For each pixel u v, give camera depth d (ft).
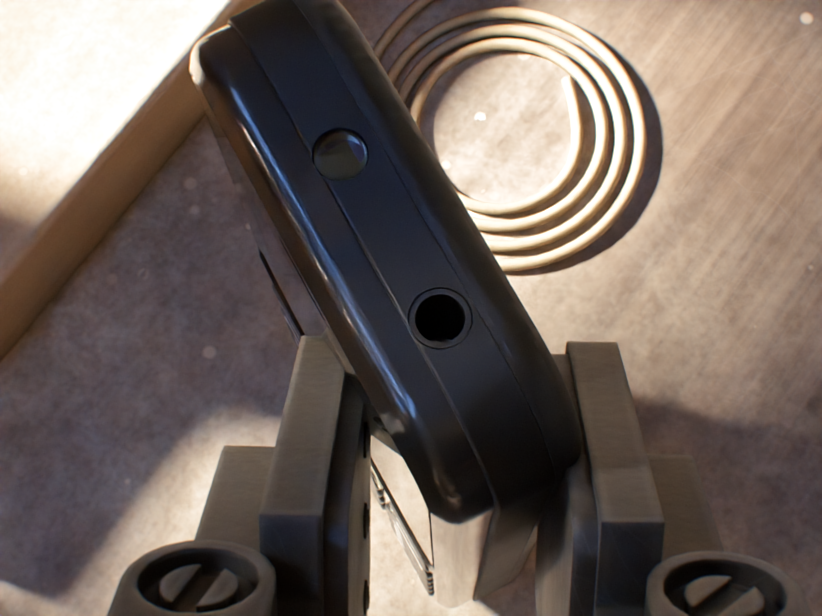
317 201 0.416
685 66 0.880
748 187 0.858
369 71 0.426
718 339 0.833
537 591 0.521
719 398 0.824
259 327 0.842
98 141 0.791
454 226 0.412
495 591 0.798
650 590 0.368
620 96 0.876
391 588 0.800
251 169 0.425
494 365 0.400
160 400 0.832
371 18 0.894
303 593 0.395
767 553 0.799
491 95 0.878
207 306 0.846
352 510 0.412
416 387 0.400
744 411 0.822
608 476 0.407
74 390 0.835
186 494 0.817
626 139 0.862
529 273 0.847
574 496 0.405
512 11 0.885
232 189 0.866
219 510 0.440
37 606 0.801
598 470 0.410
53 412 0.831
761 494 0.808
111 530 0.812
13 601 0.802
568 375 0.480
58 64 0.805
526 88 0.879
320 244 0.412
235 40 0.436
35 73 0.803
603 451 0.421
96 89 0.800
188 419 0.828
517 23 0.890
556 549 0.445
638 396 0.825
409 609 0.796
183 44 0.806
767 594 0.377
